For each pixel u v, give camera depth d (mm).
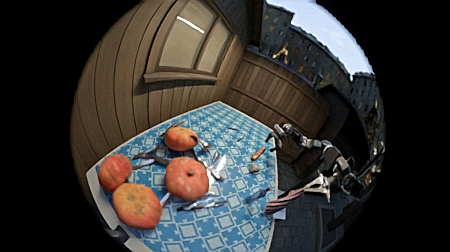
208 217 267
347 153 1075
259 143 854
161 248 79
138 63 252
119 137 328
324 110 1343
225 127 851
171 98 671
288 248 416
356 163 917
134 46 160
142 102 424
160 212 167
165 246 96
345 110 930
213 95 1436
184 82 705
